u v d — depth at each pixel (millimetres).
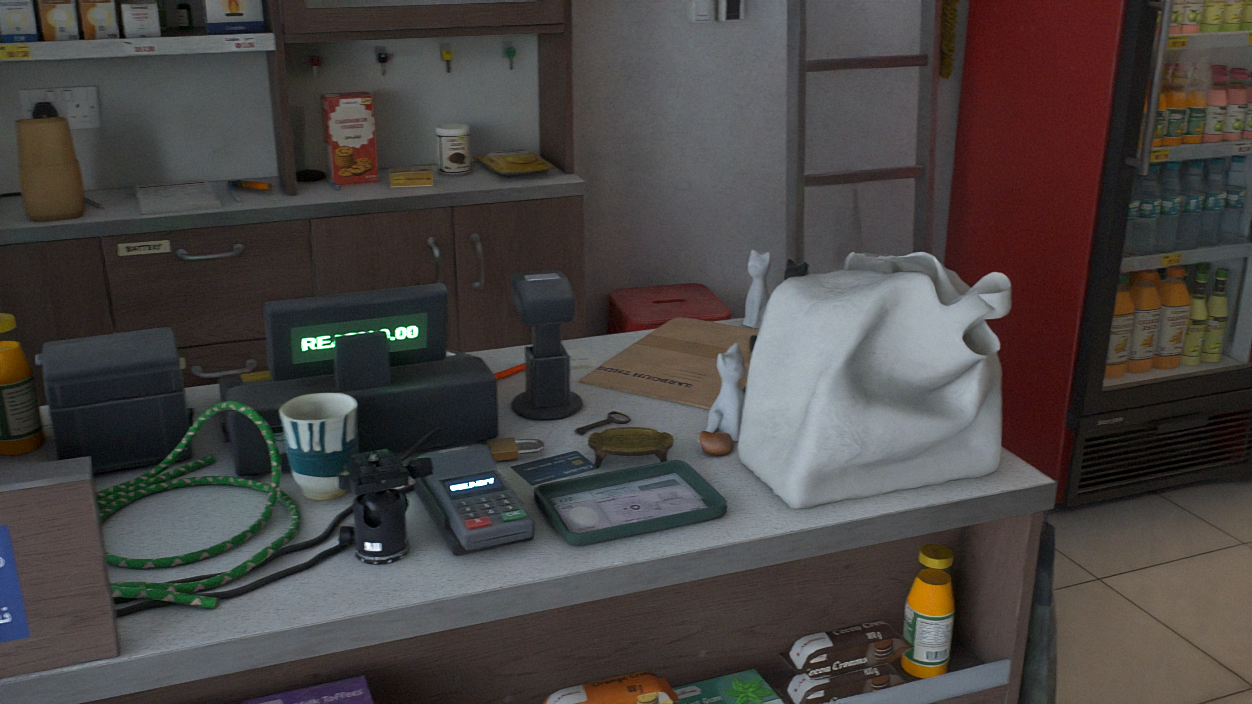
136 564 1201
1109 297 2950
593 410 1569
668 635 1424
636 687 1317
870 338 1308
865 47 3232
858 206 3385
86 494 1013
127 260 2472
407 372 1458
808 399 1325
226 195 2624
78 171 2428
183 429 1406
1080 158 2938
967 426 1319
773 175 3261
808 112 3236
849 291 1308
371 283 2665
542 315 1501
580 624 1375
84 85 2597
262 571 1202
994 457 1394
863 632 1411
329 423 1295
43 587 1026
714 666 1464
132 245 2465
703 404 1577
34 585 1022
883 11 3216
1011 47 3121
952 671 1503
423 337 1426
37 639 1038
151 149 2685
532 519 1230
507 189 2698
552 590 1197
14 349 1415
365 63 2784
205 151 2725
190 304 2544
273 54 2554
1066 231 3015
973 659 1527
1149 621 2751
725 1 3021
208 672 1097
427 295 1394
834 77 3229
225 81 2692
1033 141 3087
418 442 1426
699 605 1426
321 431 1295
